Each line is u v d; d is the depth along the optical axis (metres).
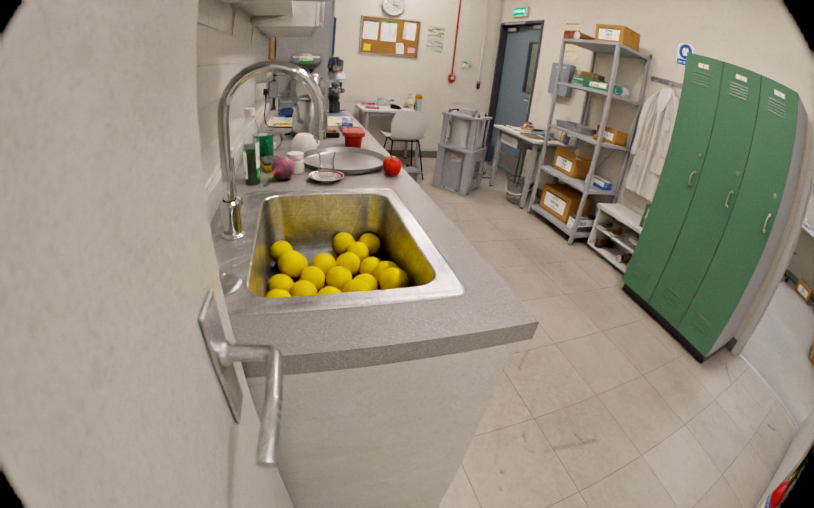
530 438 1.298
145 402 0.146
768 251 1.287
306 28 1.605
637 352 1.779
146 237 0.168
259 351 0.301
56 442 0.065
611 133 2.613
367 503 0.790
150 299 0.170
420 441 0.663
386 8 3.860
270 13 1.261
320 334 0.492
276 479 0.498
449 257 0.722
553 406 1.449
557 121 3.034
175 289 0.209
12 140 0.054
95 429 0.094
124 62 0.121
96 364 0.107
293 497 0.680
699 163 1.617
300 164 1.090
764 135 1.115
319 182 1.049
